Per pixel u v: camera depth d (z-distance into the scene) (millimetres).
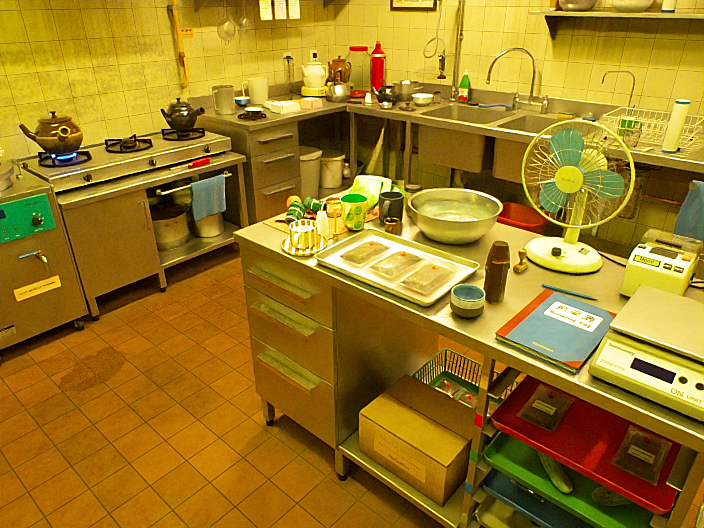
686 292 1368
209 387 2345
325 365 1666
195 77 3503
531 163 2949
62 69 2886
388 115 3442
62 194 2585
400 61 3987
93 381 2384
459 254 1571
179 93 3451
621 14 2711
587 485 1332
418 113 3365
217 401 2264
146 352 2577
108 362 2507
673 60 2831
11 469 1941
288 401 1911
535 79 3297
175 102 3121
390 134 4297
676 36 2785
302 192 3862
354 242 1635
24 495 1839
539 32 3241
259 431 2107
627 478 1199
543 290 1378
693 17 2517
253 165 3293
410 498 1630
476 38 3524
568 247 1517
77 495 1839
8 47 2669
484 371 1253
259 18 3738
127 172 2790
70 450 2021
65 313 2632
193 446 2038
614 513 1260
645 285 1210
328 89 3823
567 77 3224
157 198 3565
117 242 2761
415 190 1785
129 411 2211
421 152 3431
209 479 1898
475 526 1509
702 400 941
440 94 3837
